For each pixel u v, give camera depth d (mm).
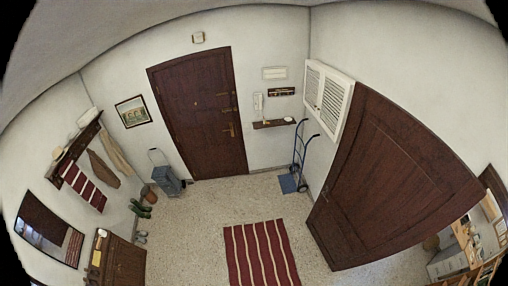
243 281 1484
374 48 685
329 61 1263
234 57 1532
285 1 1047
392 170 628
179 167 2476
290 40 1478
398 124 541
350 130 904
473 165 200
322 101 1358
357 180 934
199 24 1195
